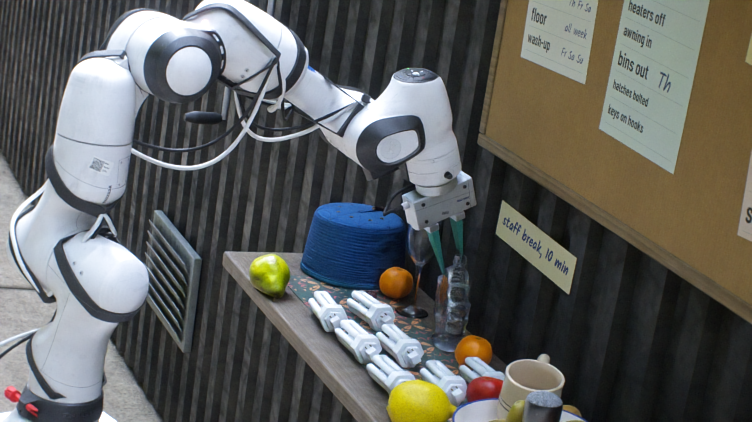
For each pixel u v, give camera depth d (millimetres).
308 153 3489
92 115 2214
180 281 4241
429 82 2480
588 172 2400
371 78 3194
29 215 2327
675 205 2188
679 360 2199
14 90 6529
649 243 2239
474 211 2776
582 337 2473
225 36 2278
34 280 2302
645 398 2286
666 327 2254
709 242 2112
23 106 6343
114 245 2269
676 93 2189
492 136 2683
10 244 2331
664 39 2218
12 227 2330
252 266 2802
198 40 2206
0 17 6948
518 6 2609
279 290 2773
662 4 2223
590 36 2400
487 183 2734
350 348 2579
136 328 4751
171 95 2207
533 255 2581
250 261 2956
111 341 5003
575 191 2434
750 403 2067
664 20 2218
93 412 2351
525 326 2603
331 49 3386
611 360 2378
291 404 3547
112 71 2222
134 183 4768
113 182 2254
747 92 2040
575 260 2461
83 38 5435
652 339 2263
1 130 6781
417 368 2570
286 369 3587
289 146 3645
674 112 2193
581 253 2449
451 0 2876
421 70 2513
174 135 4404
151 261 4430
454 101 2890
